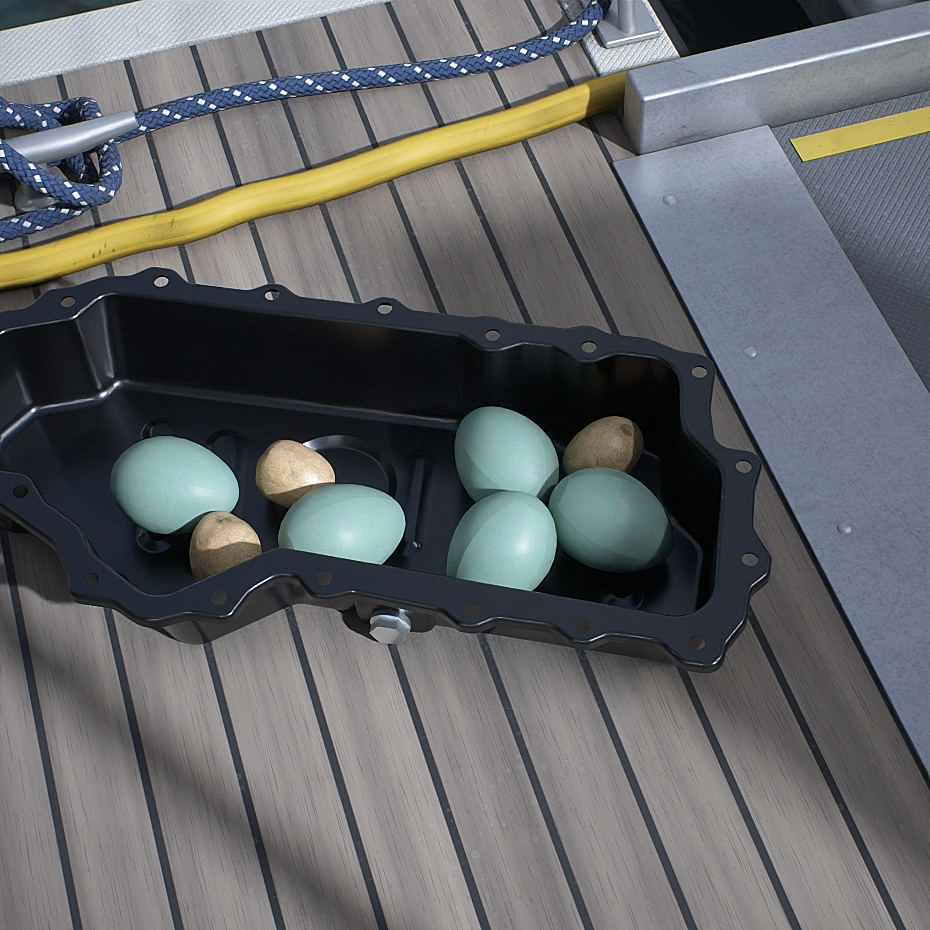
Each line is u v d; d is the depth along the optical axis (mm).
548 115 1353
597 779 1049
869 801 1035
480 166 1354
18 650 1115
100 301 1162
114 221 1334
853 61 1343
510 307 1269
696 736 1063
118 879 1022
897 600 1111
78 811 1049
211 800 1050
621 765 1054
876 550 1133
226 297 1156
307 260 1303
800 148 1353
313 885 1016
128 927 1005
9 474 1088
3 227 1312
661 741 1062
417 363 1159
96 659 1109
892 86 1375
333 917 1004
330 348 1163
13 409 1198
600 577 1126
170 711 1086
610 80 1367
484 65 1410
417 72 1403
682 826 1030
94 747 1073
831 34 1345
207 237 1320
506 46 1434
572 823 1033
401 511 1121
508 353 1129
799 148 1353
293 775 1057
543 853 1023
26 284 1287
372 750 1065
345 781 1054
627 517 1080
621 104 1374
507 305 1271
